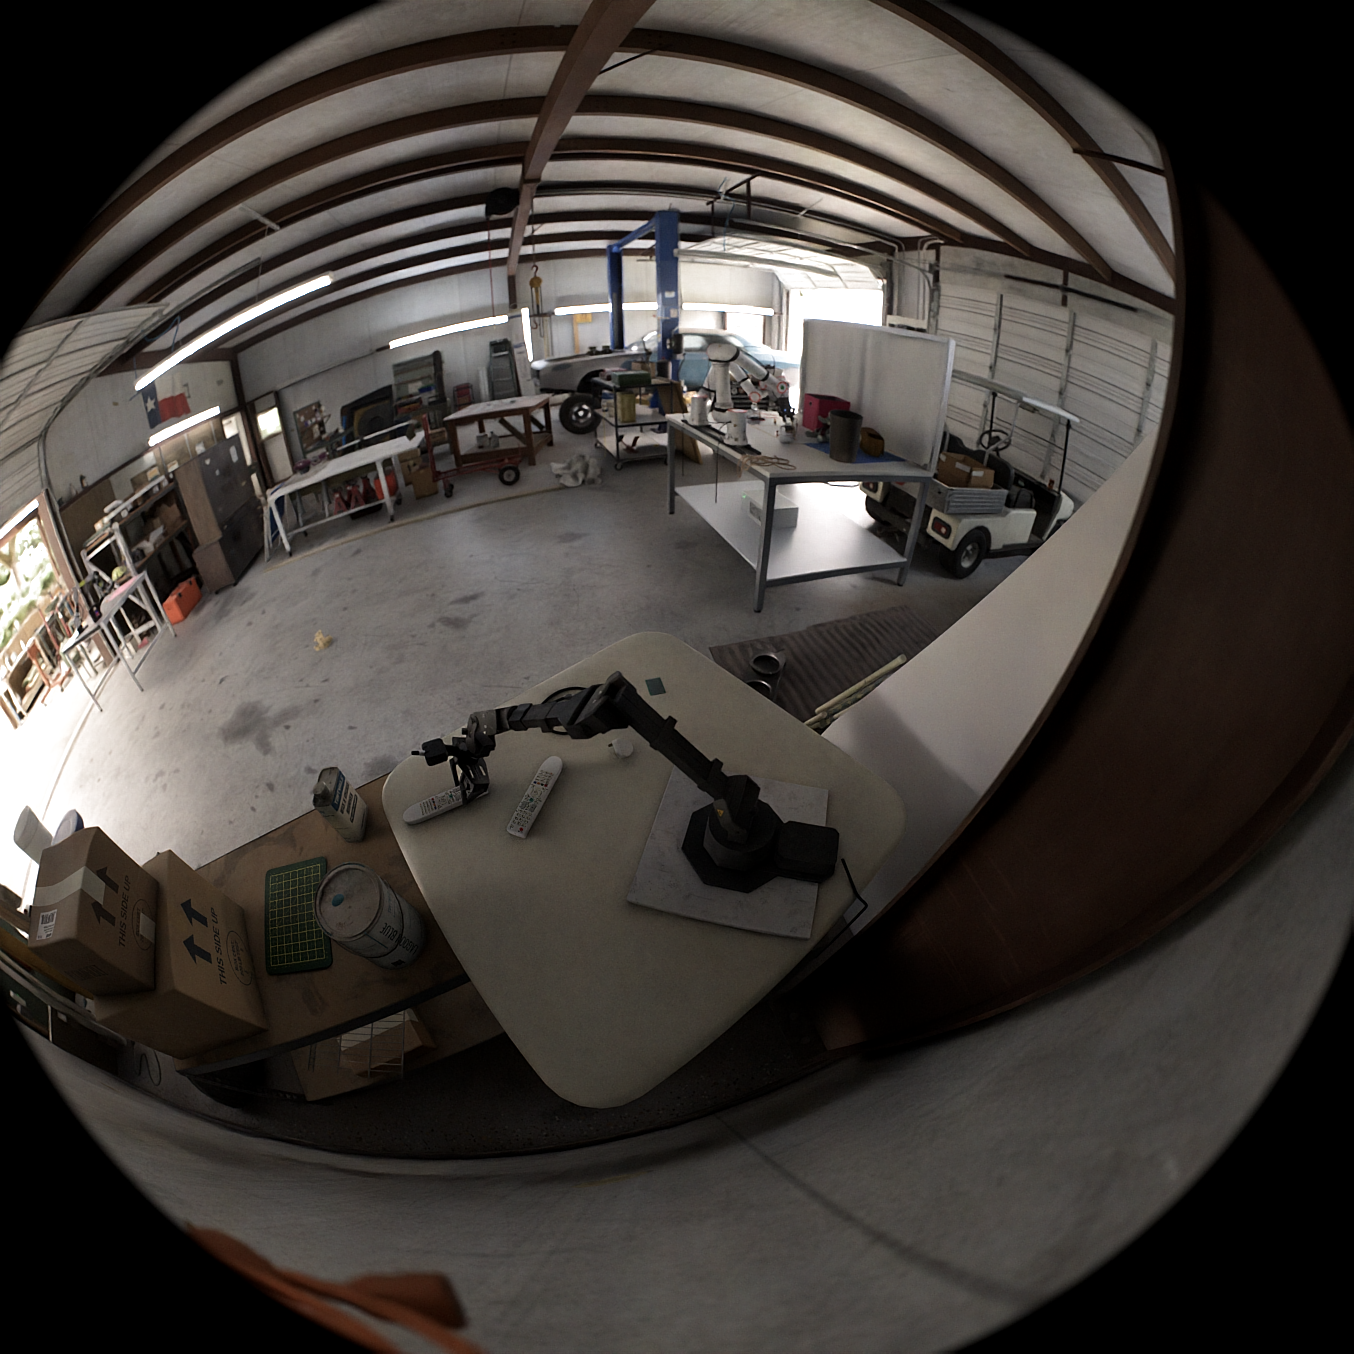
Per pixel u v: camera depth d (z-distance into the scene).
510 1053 1.141
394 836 0.973
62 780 1.495
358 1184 0.316
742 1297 0.075
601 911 0.800
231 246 1.505
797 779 1.012
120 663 2.804
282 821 1.731
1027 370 3.858
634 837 0.920
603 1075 0.566
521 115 1.376
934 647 1.071
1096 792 0.338
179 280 1.403
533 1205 0.319
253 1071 0.755
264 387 5.886
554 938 0.757
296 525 4.210
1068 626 0.697
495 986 0.678
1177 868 0.222
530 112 1.373
